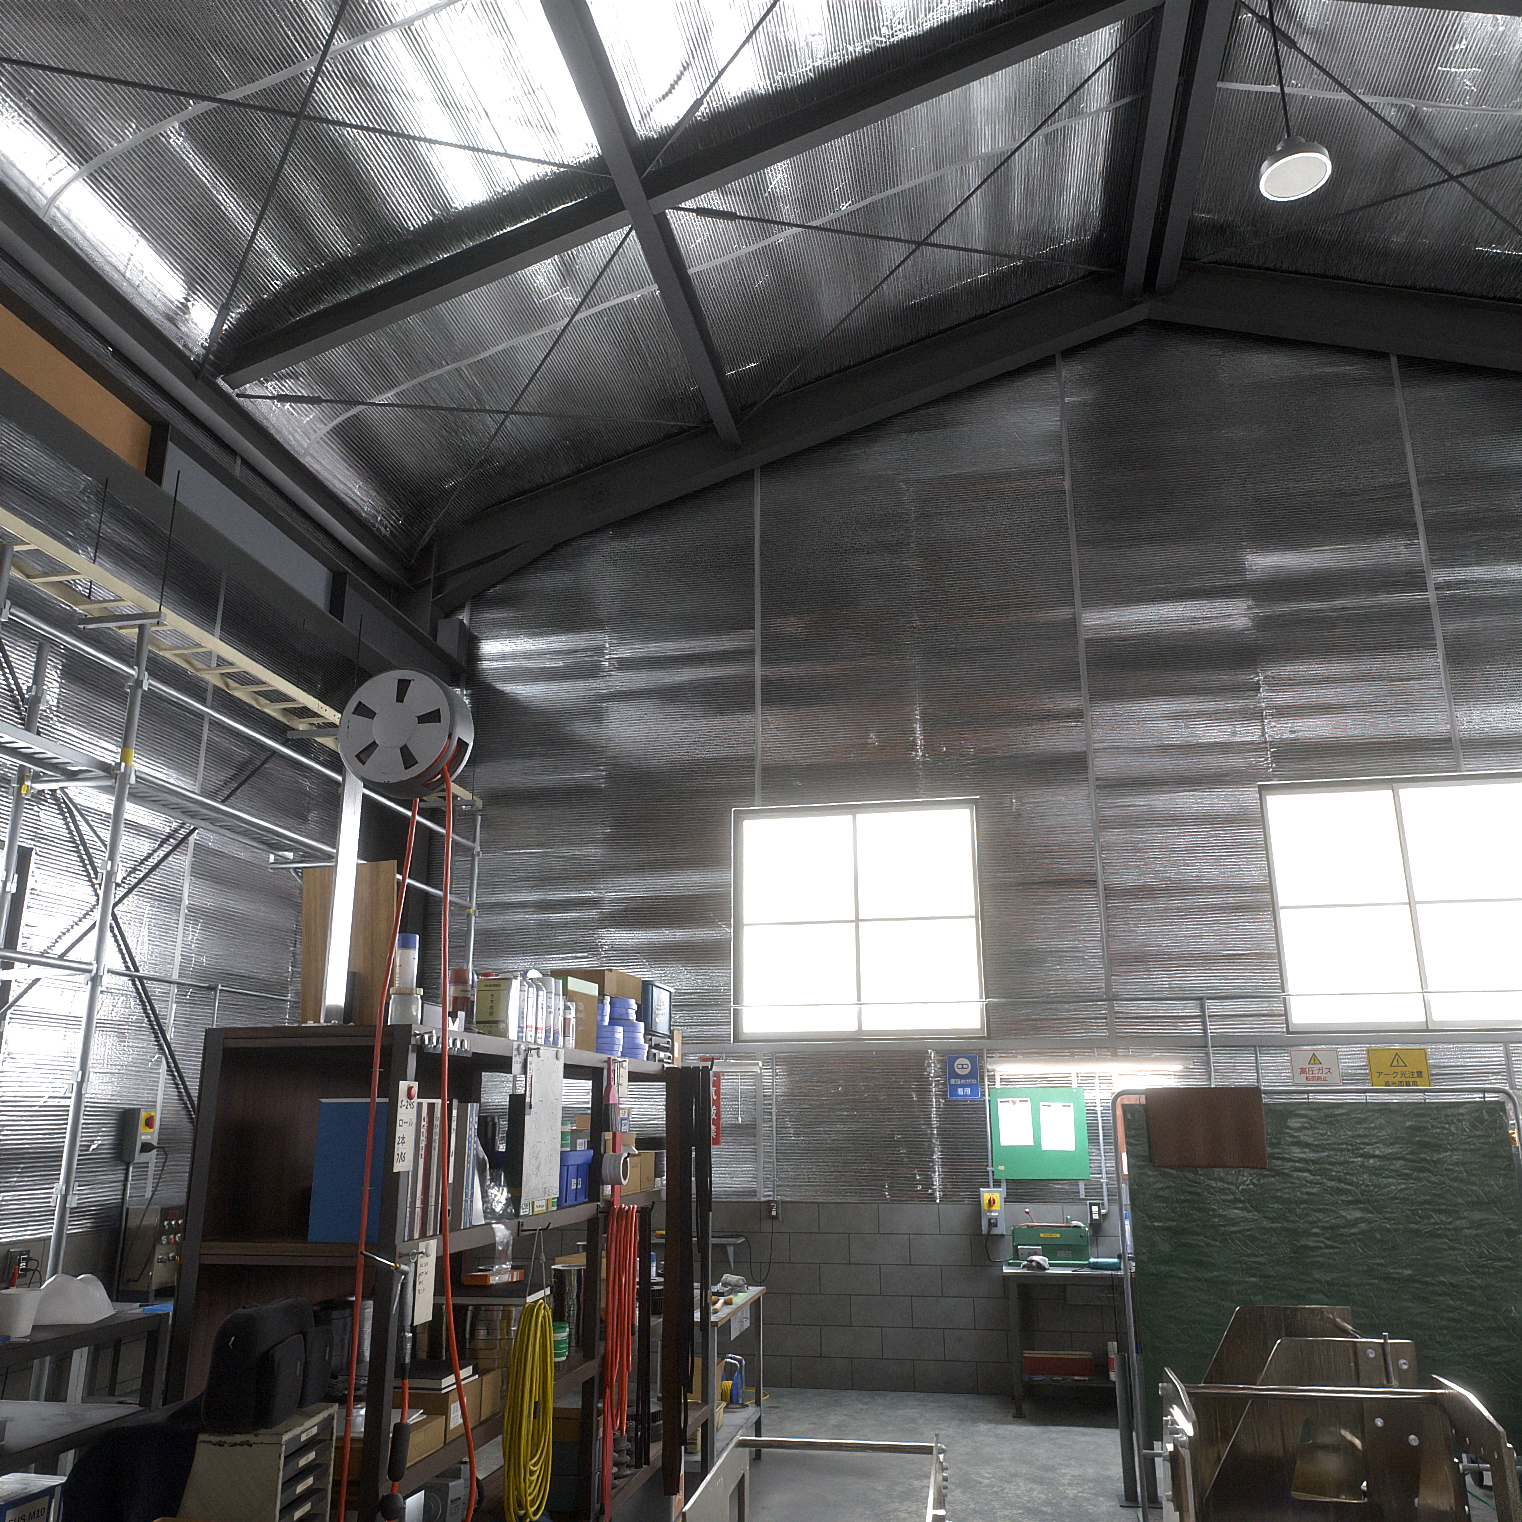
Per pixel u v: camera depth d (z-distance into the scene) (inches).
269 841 269.38
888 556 389.22
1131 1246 324.32
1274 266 378.13
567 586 407.37
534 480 402.74
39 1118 245.80
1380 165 331.00
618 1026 178.07
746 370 382.89
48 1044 249.18
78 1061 197.88
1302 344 382.71
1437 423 368.19
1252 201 356.03
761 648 388.80
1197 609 366.50
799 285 354.46
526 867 383.67
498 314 329.04
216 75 244.84
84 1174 257.00
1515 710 342.43
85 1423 99.95
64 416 227.29
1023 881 354.62
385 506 382.52
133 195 261.23
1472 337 366.19
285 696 341.24
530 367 352.13
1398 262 361.25
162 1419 96.23
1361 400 374.41
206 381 304.44
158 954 283.51
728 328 362.30
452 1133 122.91
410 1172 114.00
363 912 131.29
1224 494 374.43
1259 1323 164.32
